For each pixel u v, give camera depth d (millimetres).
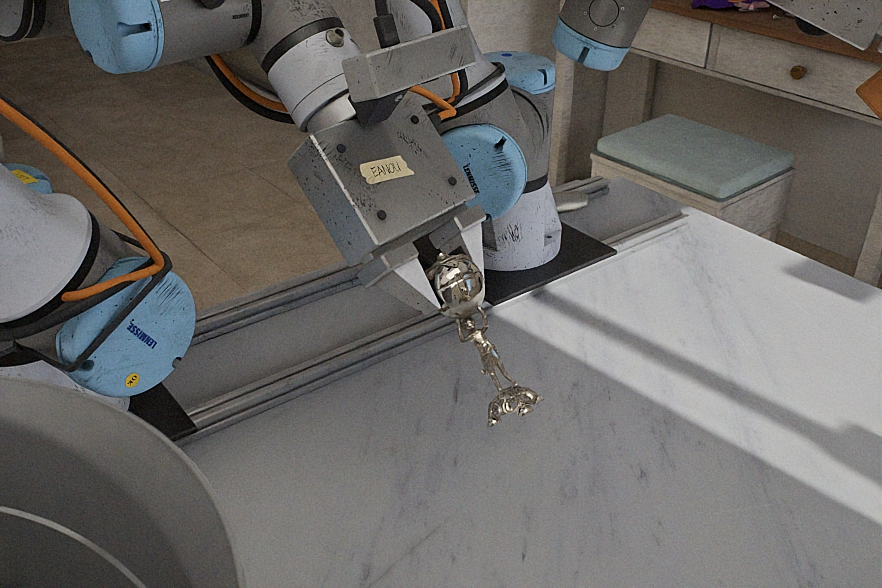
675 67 2655
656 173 2023
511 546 627
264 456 707
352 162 547
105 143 3286
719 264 985
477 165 740
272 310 882
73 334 507
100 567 343
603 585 598
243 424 741
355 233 545
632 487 679
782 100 2407
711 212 1942
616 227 1062
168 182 2983
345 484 680
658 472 694
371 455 709
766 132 2479
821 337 859
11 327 504
